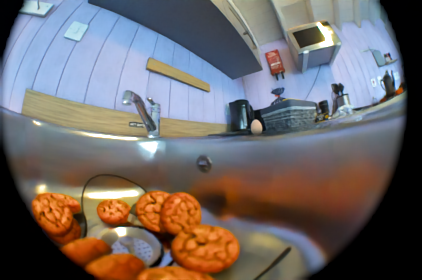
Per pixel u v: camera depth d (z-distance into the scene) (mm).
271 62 1089
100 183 147
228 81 1027
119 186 177
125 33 380
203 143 206
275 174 113
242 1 825
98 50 289
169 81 534
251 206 115
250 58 763
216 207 146
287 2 662
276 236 59
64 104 177
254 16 938
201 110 668
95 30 271
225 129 792
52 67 143
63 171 88
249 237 76
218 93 849
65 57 184
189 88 629
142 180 218
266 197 108
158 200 118
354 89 437
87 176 130
